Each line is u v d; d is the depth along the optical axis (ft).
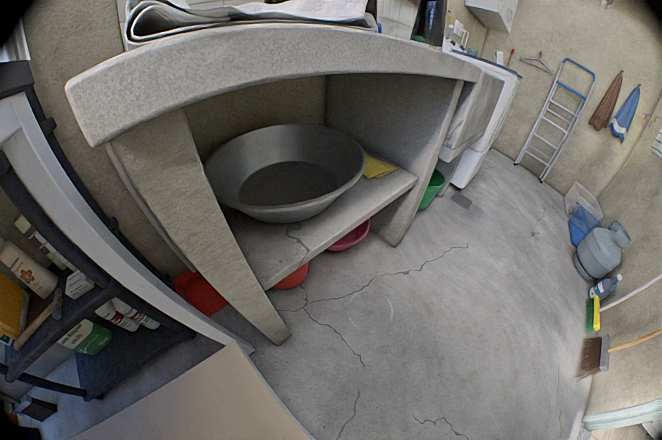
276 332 1.947
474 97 1.638
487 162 6.127
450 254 3.410
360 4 0.527
